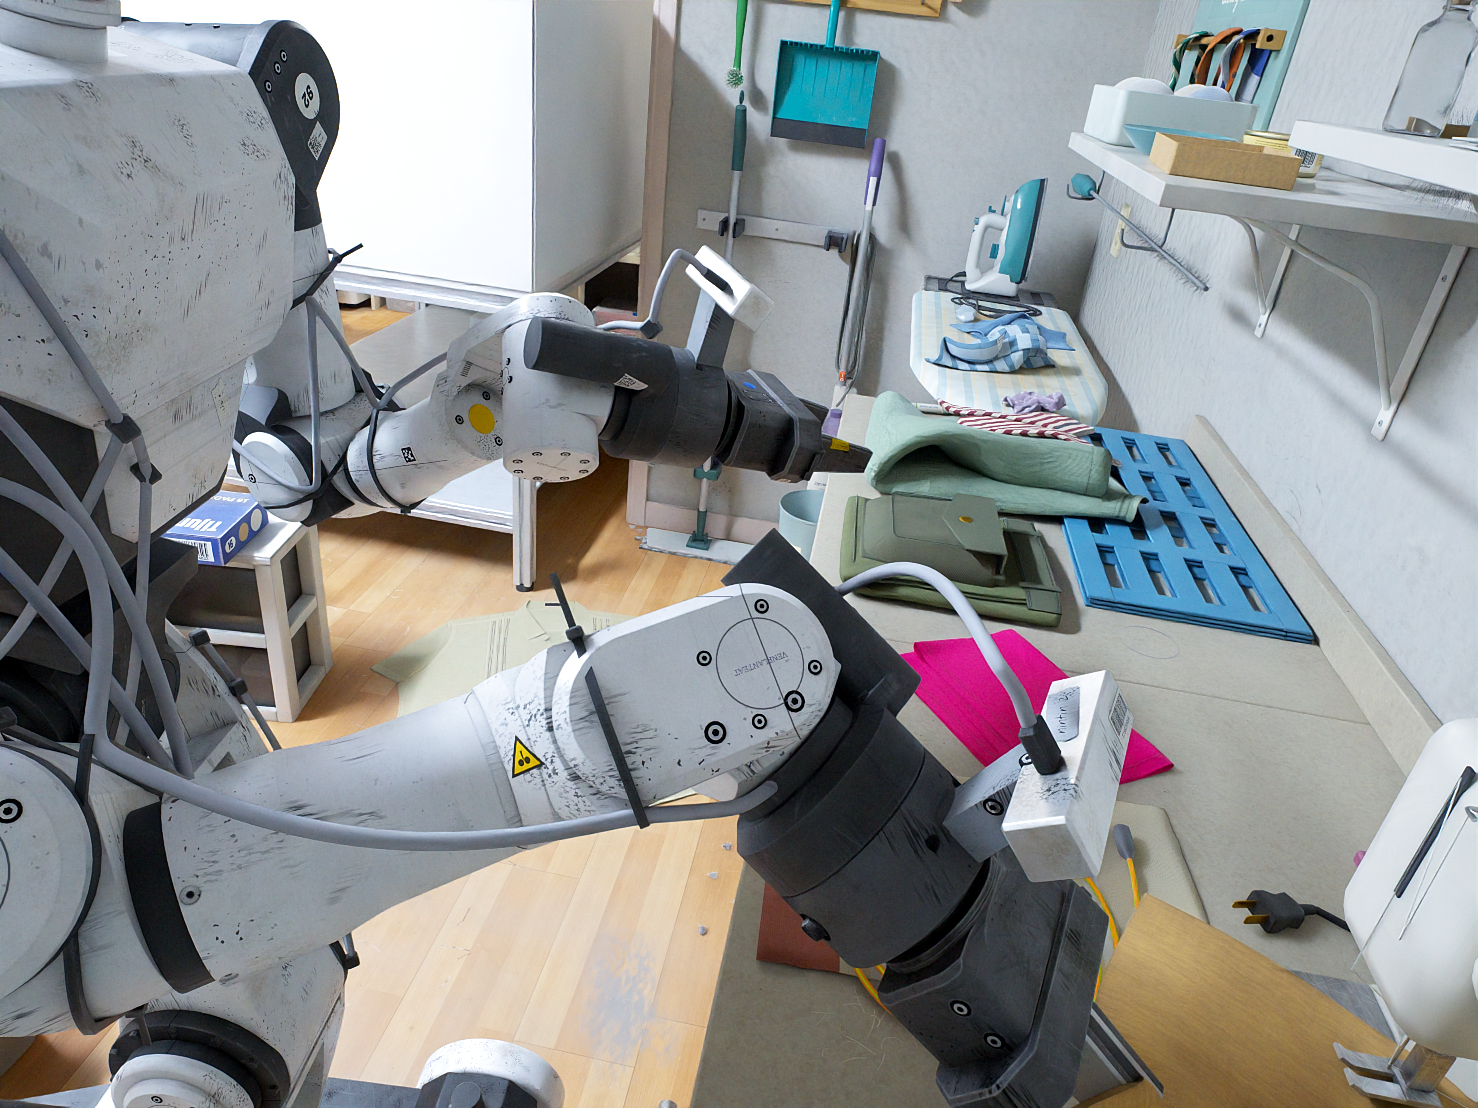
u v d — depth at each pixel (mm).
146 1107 756
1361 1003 511
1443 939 387
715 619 363
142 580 538
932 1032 390
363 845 299
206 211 519
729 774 372
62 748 323
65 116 439
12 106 413
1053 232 2516
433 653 2365
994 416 1477
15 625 497
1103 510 1180
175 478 590
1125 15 2277
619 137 2699
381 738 352
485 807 347
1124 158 1018
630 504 3066
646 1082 1477
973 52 2362
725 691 357
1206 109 1151
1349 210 819
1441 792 401
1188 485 1367
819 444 739
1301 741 854
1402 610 899
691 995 1617
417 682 2266
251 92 586
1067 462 1183
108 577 386
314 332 744
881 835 374
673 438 701
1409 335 966
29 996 291
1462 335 879
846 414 1479
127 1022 784
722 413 710
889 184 2528
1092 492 1184
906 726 813
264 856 318
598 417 665
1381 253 1048
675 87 2505
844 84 2421
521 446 642
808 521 2556
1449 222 811
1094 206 2473
